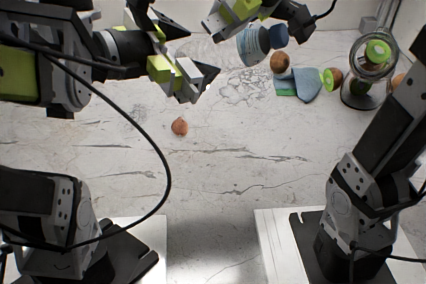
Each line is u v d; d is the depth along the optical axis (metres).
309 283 0.569
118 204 0.680
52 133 0.804
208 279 0.584
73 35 0.397
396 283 0.566
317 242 0.577
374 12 1.177
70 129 0.817
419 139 0.402
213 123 0.856
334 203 0.494
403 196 0.468
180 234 0.640
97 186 0.708
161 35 0.518
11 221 0.418
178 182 0.724
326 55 1.086
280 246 0.615
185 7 1.102
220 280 0.583
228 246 0.628
